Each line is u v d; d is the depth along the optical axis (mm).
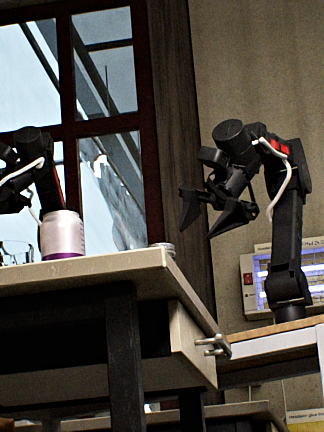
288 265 2267
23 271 1518
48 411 2718
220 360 2171
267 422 3033
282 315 2246
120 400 1488
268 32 4583
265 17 4604
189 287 1681
